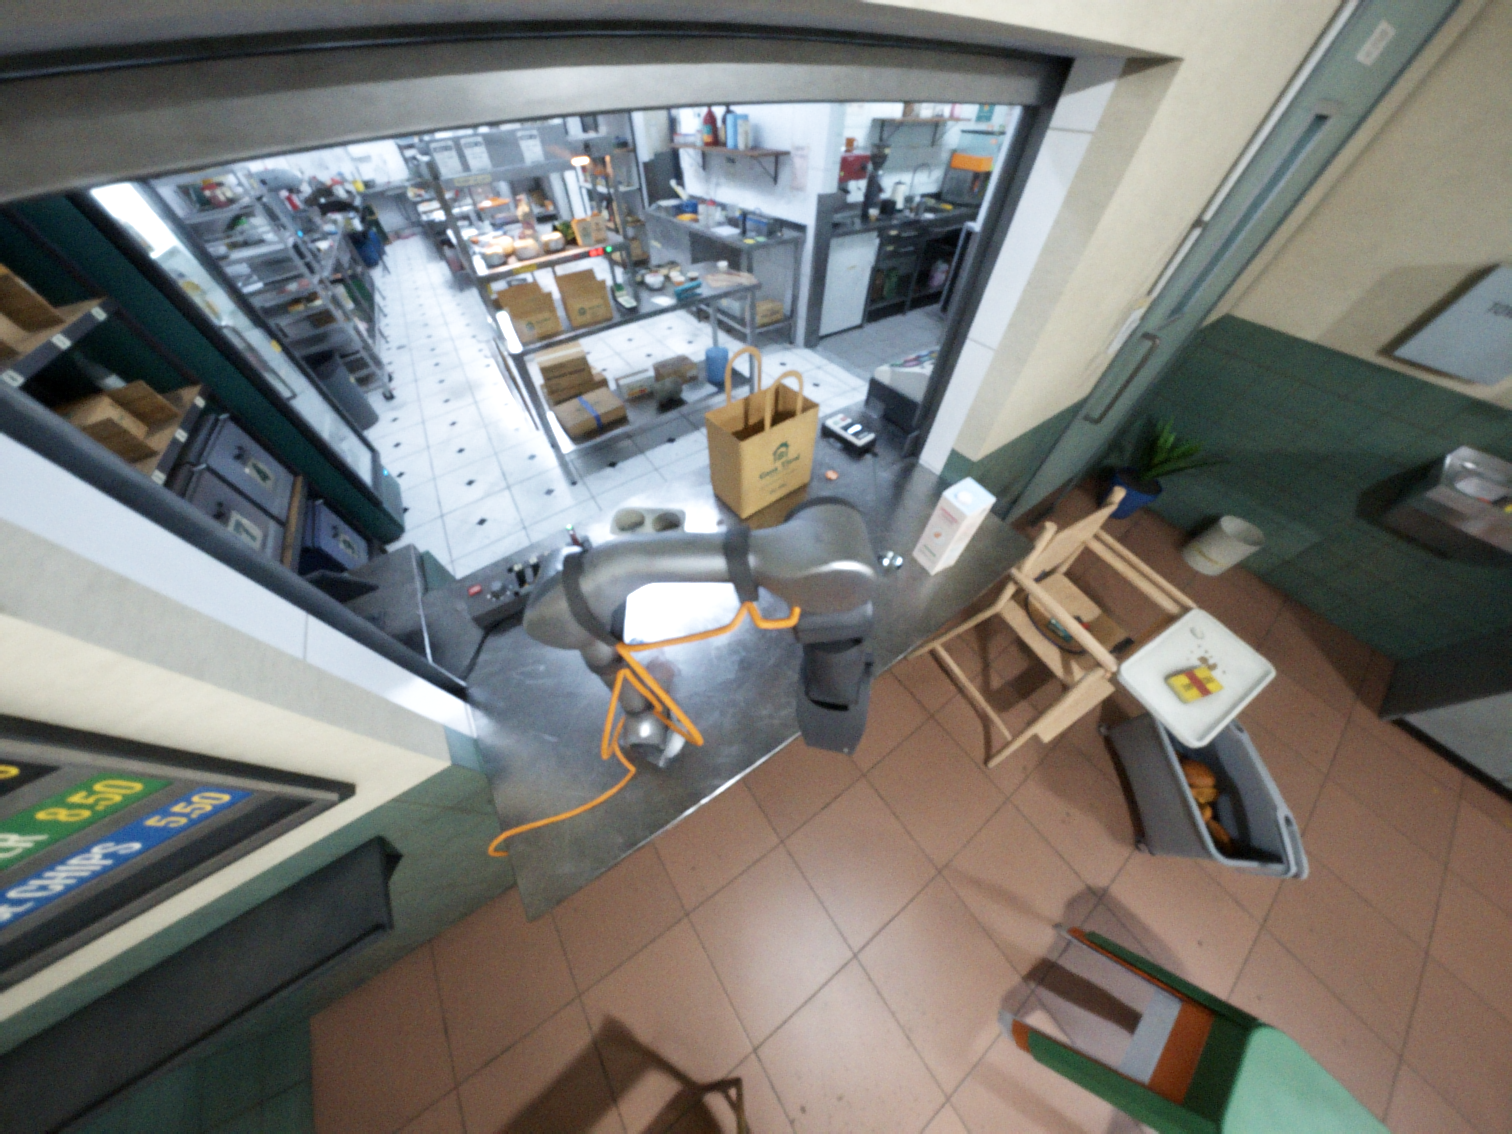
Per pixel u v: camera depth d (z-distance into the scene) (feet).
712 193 11.873
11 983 1.142
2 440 0.765
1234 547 6.072
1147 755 4.247
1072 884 4.096
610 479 8.398
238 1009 1.531
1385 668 5.411
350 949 1.648
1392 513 4.510
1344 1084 3.022
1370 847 4.086
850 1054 3.380
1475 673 4.349
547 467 8.720
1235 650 3.184
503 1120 3.128
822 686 1.393
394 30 0.786
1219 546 6.239
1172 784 3.901
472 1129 3.089
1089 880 4.107
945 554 2.752
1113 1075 2.434
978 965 3.731
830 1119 3.127
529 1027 3.514
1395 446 4.695
